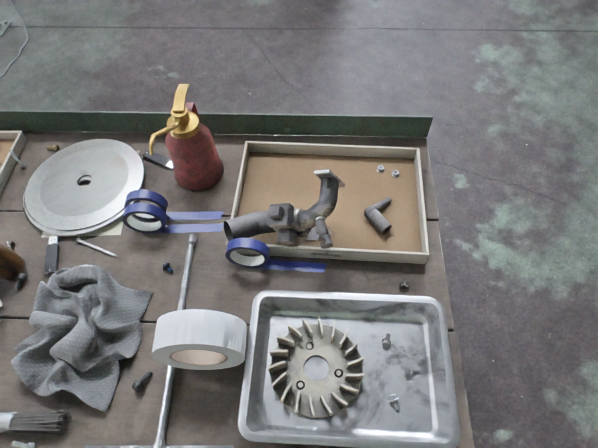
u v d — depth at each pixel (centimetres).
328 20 193.1
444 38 185.1
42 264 67.9
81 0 204.4
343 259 67.3
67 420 55.7
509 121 158.6
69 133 82.8
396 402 55.3
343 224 70.4
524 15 193.0
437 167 147.6
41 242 70.0
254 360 56.4
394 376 57.7
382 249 67.9
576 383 109.7
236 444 54.0
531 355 113.6
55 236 69.8
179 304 62.8
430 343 59.5
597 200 139.4
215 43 185.5
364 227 70.1
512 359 113.1
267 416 55.3
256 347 57.5
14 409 56.5
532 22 190.2
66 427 55.3
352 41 184.9
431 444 50.5
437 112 161.6
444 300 63.7
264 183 75.1
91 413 56.1
